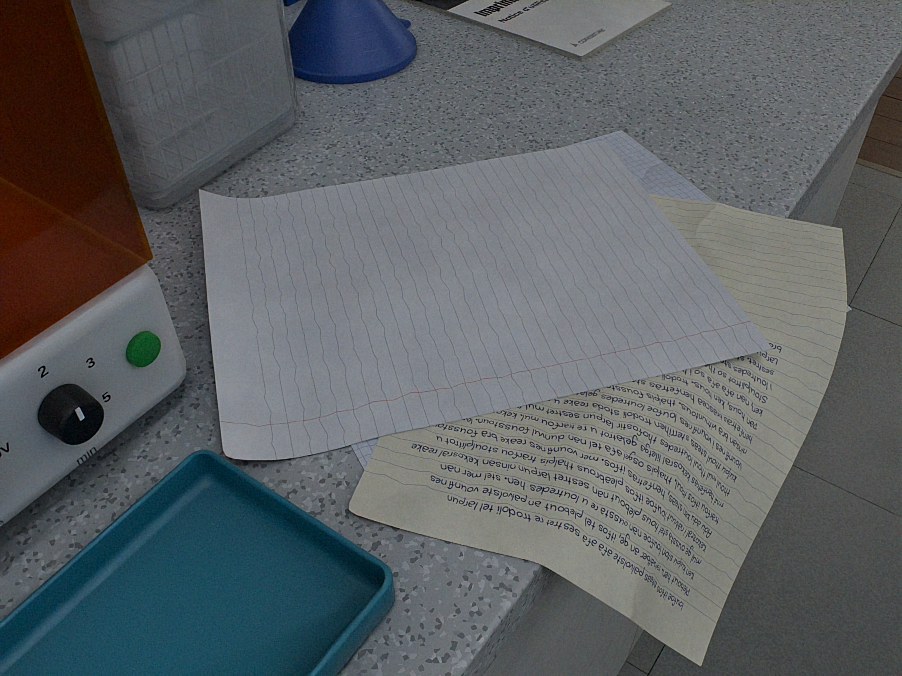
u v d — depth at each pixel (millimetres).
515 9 722
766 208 505
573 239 478
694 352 411
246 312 428
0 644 292
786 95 612
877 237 1921
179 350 374
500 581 323
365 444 373
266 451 367
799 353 426
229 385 386
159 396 373
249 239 481
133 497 354
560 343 416
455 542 336
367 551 334
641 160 544
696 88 620
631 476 366
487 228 480
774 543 1326
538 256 463
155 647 301
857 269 1835
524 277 449
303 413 387
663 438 380
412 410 385
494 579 324
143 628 306
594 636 717
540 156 547
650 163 541
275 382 398
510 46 676
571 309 434
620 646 955
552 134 571
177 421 385
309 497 353
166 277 462
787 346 426
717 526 398
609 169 535
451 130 577
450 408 386
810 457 1453
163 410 390
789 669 1173
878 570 1286
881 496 1389
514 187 519
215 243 465
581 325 426
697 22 711
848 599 1251
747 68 645
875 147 2219
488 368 404
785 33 694
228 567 325
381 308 427
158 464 367
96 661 297
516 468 361
